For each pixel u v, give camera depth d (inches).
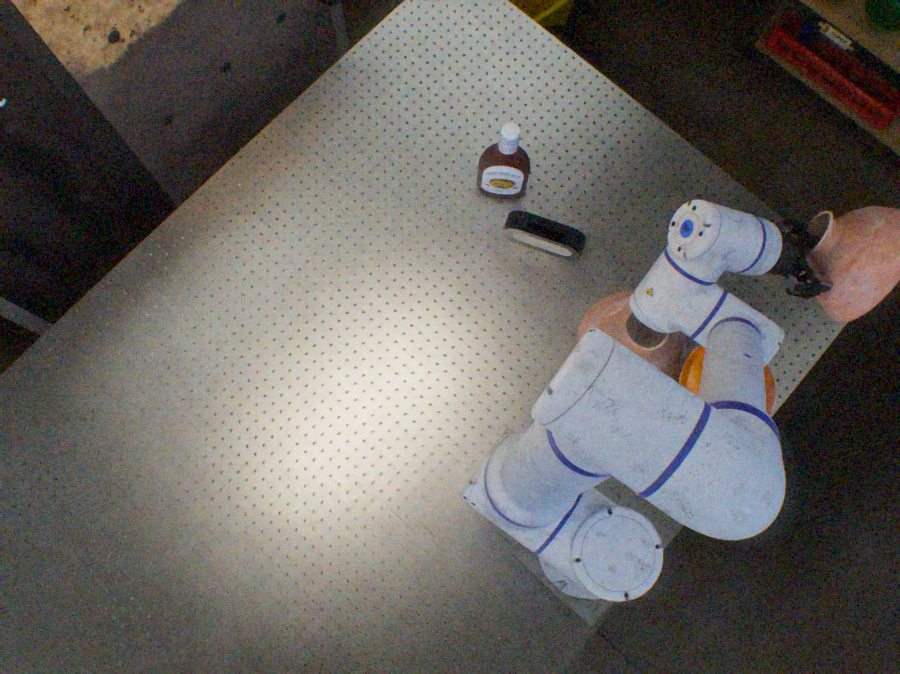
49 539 61.77
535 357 65.69
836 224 53.28
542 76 72.11
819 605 90.73
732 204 69.19
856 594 91.05
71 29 57.83
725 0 110.52
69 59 59.72
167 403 64.50
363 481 63.11
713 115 106.03
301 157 69.94
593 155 70.21
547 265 67.66
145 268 67.31
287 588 61.06
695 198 69.29
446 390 64.95
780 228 52.80
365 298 66.81
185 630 60.22
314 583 61.50
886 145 100.01
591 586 49.96
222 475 63.12
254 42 77.04
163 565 61.38
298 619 60.50
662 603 90.70
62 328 65.97
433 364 65.47
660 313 50.86
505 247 68.02
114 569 61.27
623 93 71.76
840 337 98.61
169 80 70.88
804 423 95.93
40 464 63.22
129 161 74.26
